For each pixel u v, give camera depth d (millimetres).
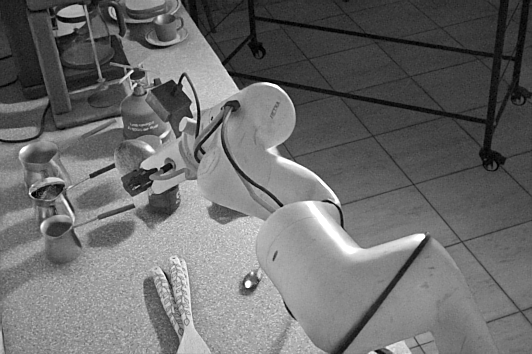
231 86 1953
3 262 1512
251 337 1330
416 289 684
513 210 2903
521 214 2884
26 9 1738
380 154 3216
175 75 2010
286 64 3816
